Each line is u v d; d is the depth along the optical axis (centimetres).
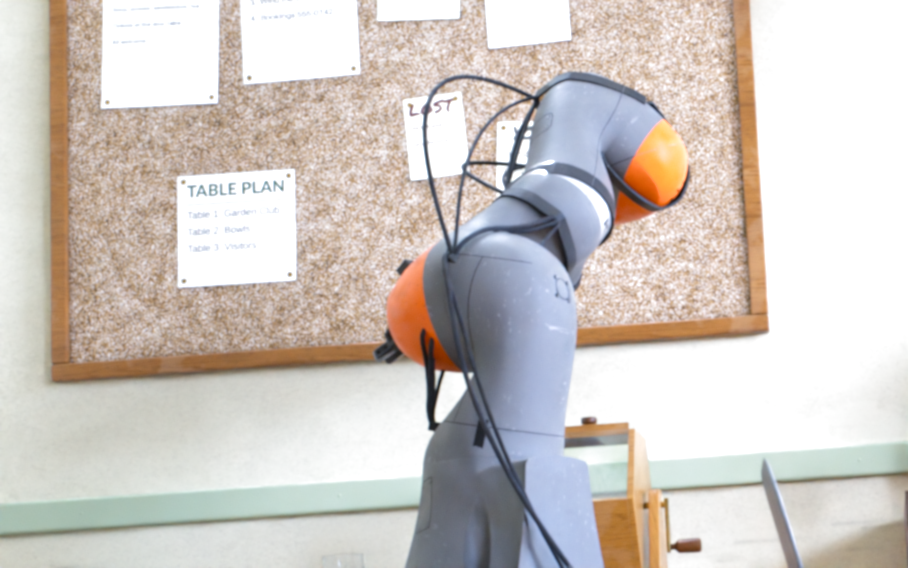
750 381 341.0
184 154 348.6
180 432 342.8
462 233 246.5
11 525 339.5
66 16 352.8
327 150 347.9
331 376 343.4
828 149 346.6
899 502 337.2
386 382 343.0
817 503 337.6
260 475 341.2
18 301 347.1
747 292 341.9
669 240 343.7
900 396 339.8
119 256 346.3
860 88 348.1
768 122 347.7
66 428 343.5
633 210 277.3
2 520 339.7
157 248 346.3
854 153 346.4
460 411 235.1
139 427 343.1
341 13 351.4
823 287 343.0
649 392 341.3
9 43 354.1
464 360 229.1
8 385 344.9
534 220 252.0
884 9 350.0
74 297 345.5
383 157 347.4
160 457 342.2
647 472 312.4
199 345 343.5
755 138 344.8
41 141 351.3
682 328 340.3
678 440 339.9
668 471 337.3
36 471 342.6
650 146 271.1
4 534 339.6
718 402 340.6
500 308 234.6
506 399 234.0
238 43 351.3
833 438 339.1
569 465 232.3
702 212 344.2
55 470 342.5
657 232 343.9
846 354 341.2
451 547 229.8
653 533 300.3
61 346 343.2
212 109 349.7
